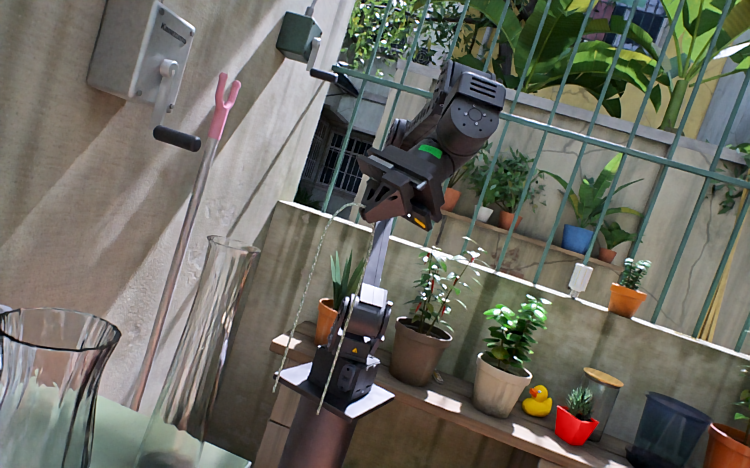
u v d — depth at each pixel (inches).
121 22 28.50
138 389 43.49
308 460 35.09
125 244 37.82
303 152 68.27
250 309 66.18
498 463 60.85
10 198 27.03
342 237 63.53
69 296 33.88
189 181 43.42
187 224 42.12
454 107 21.02
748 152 106.84
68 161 29.99
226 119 45.93
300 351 52.35
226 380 67.17
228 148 48.07
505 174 117.61
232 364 66.93
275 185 62.55
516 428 50.42
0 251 27.53
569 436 50.79
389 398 37.62
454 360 61.42
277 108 55.67
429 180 20.96
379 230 38.57
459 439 61.63
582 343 58.59
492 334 52.90
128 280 39.68
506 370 52.60
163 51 29.87
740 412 55.73
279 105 55.91
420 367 52.48
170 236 43.41
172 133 30.02
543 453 48.02
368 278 36.10
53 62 26.81
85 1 27.46
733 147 114.72
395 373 53.53
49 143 28.27
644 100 60.87
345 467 64.47
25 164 27.23
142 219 38.81
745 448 46.60
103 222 34.69
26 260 29.43
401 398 50.41
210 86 41.71
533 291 59.42
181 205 43.46
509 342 51.65
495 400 51.22
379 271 36.65
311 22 49.48
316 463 35.09
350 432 36.01
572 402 52.05
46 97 27.11
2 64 24.18
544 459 48.50
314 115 67.63
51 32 26.11
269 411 66.17
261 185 58.42
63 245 31.83
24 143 26.75
